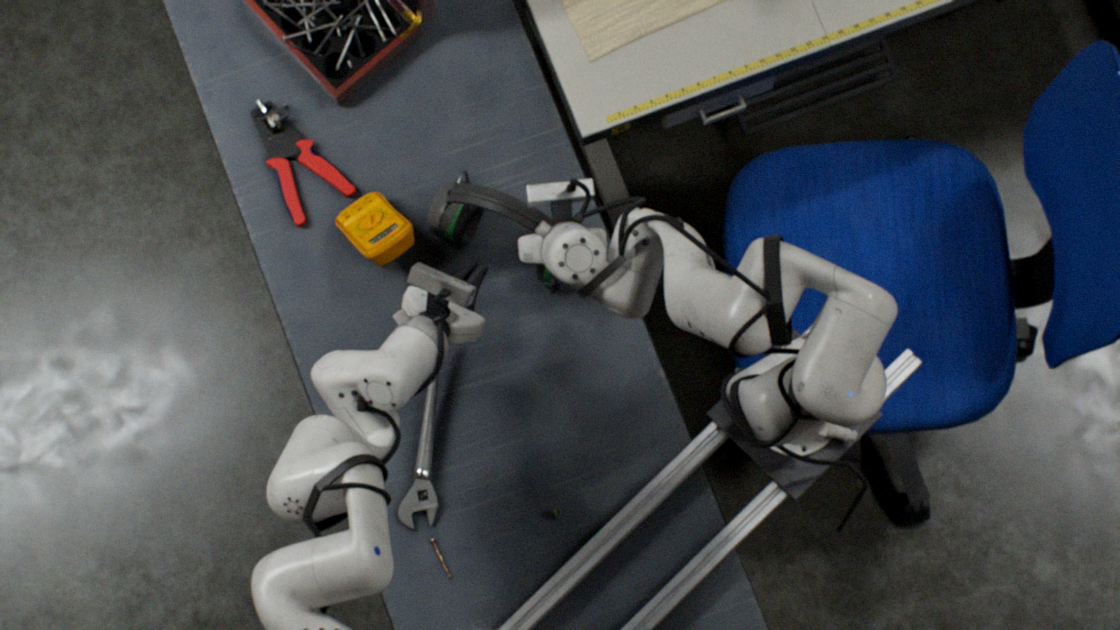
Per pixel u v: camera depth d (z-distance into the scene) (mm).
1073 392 4360
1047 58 4514
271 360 4394
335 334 3641
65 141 4500
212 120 3726
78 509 4332
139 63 4535
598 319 3642
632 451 3592
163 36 4548
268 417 4368
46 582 4301
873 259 3945
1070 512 4308
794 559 4294
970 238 3948
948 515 4309
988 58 4516
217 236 4452
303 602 3069
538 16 3738
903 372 3584
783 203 3967
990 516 4308
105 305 4423
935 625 4262
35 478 4347
